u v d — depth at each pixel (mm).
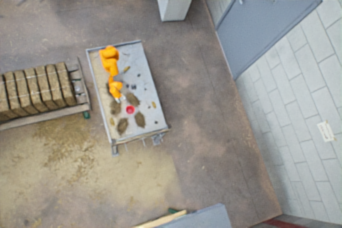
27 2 4241
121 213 3743
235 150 4288
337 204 3055
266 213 4131
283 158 3808
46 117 3370
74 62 4146
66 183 3705
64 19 4287
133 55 3495
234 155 4264
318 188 3284
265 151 4207
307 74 3004
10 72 3075
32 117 3339
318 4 2636
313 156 3231
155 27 4560
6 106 2978
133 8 4570
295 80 3205
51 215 3575
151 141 4069
